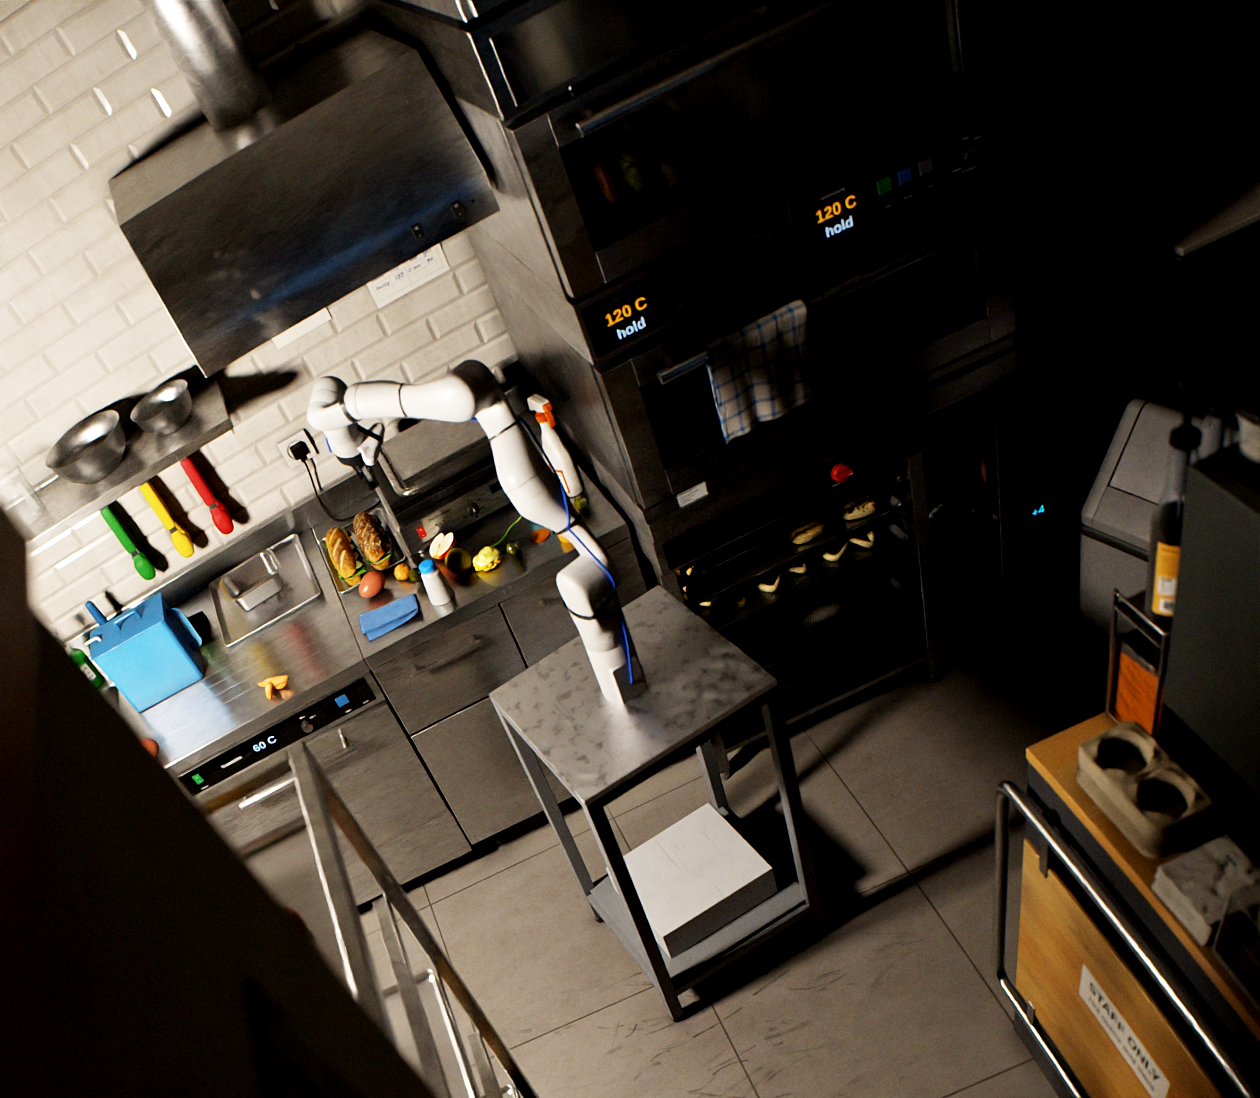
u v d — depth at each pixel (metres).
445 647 2.736
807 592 2.925
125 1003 0.483
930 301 2.142
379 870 1.693
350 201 2.034
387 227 2.046
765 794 3.027
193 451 2.689
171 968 0.551
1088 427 2.427
